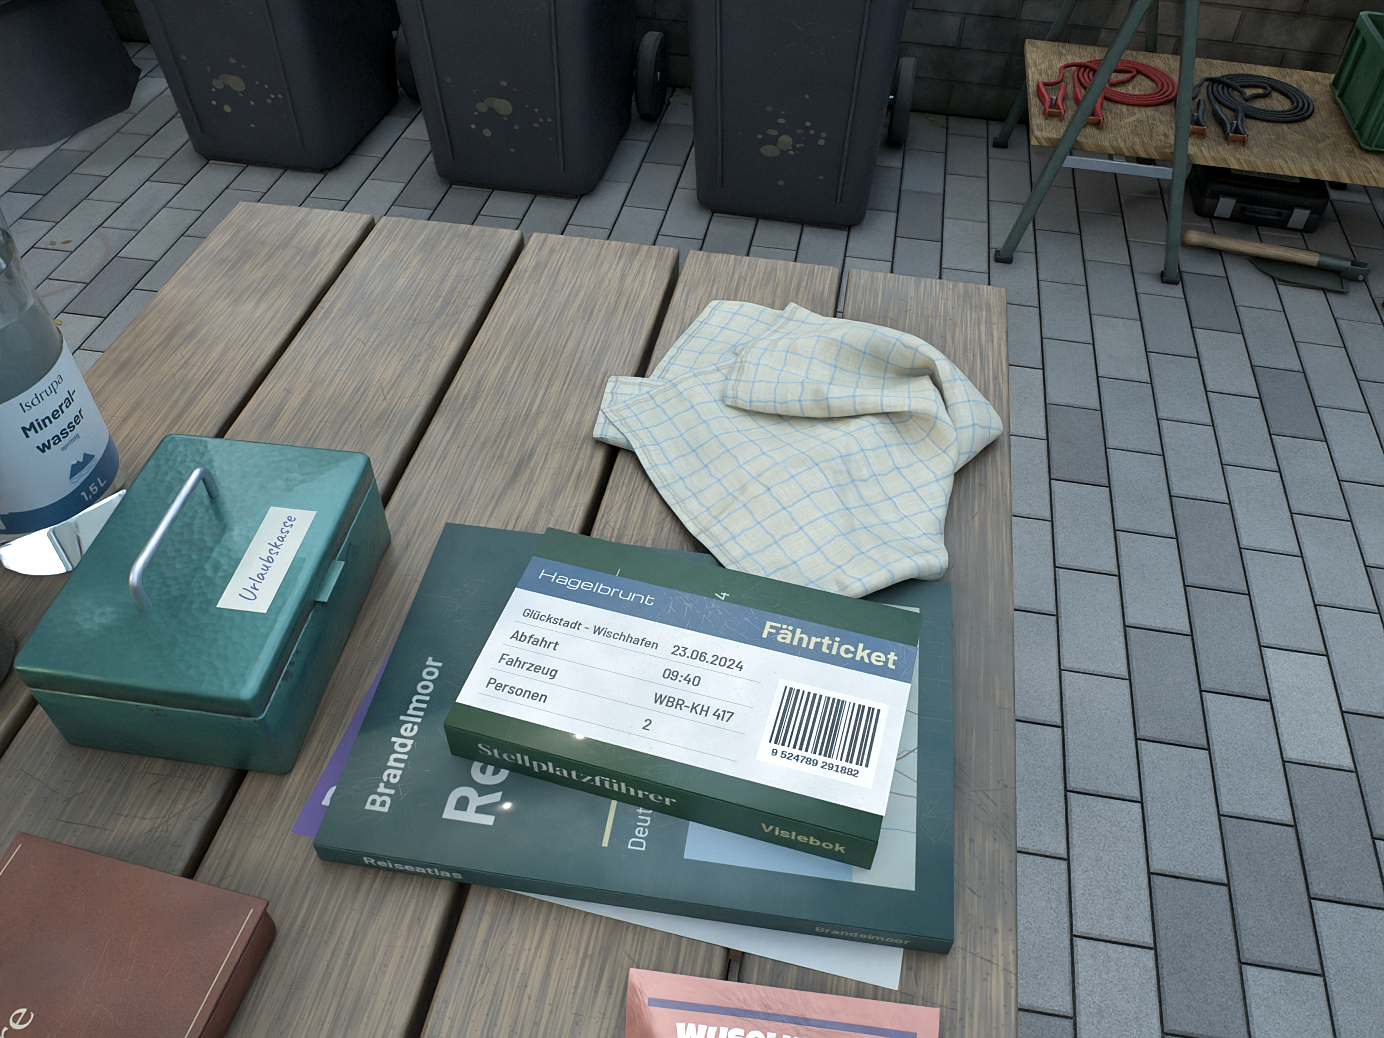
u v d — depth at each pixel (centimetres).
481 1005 47.5
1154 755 147.0
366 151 256.3
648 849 51.0
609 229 235.1
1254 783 144.2
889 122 251.5
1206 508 179.5
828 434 70.2
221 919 47.2
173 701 51.0
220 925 47.0
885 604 61.3
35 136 256.8
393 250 87.9
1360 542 175.1
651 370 77.8
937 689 57.4
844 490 66.6
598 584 58.3
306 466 60.6
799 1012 46.2
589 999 47.8
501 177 240.6
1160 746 148.0
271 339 79.7
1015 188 249.5
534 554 59.7
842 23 201.0
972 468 71.5
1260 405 198.3
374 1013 47.1
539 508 68.3
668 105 275.0
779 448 69.5
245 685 50.5
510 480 70.0
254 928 47.1
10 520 59.7
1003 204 244.5
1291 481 184.3
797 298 84.1
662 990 46.9
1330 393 200.9
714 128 222.8
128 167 250.7
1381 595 167.2
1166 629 162.1
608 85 235.7
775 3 200.8
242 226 90.1
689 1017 45.8
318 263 86.5
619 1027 47.0
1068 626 162.1
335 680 59.2
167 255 225.5
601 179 249.3
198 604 53.8
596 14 214.5
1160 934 129.8
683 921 50.2
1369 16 216.2
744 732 52.1
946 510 68.0
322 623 57.2
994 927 50.3
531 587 58.0
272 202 240.3
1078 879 134.6
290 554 56.1
